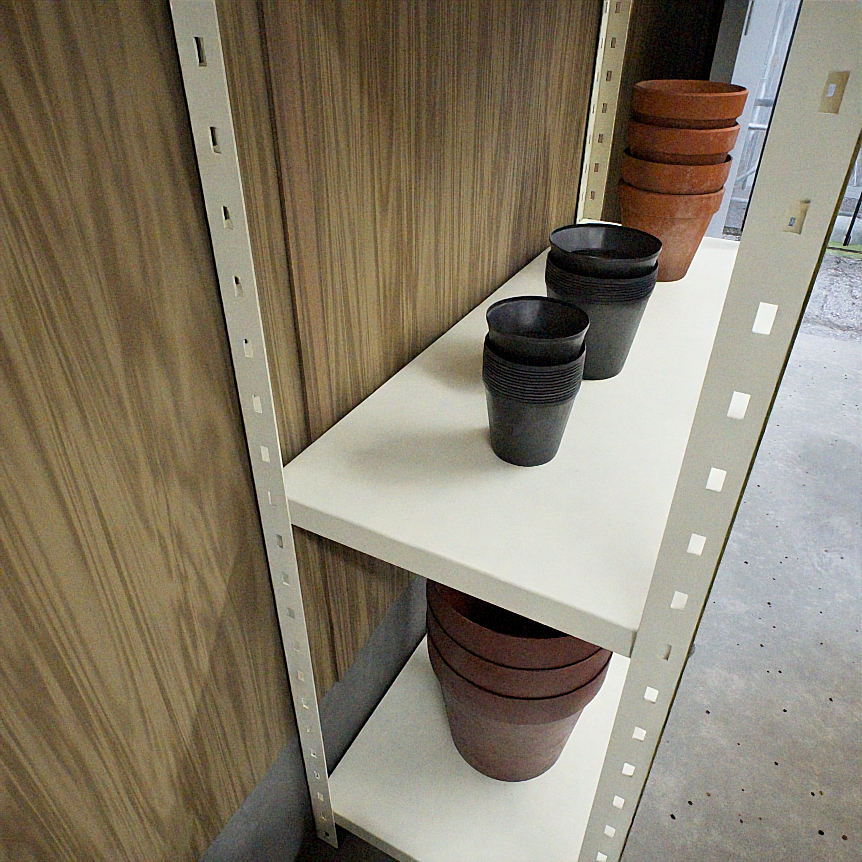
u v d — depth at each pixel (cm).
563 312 61.6
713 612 130.7
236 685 67.7
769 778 103.5
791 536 148.7
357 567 85.1
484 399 73.8
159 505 51.5
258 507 62.0
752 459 37.0
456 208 82.6
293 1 49.1
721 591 135.2
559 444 64.2
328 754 92.8
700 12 179.1
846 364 215.6
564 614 50.3
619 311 71.1
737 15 117.5
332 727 91.5
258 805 78.7
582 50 107.0
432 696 103.7
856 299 259.7
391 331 76.4
